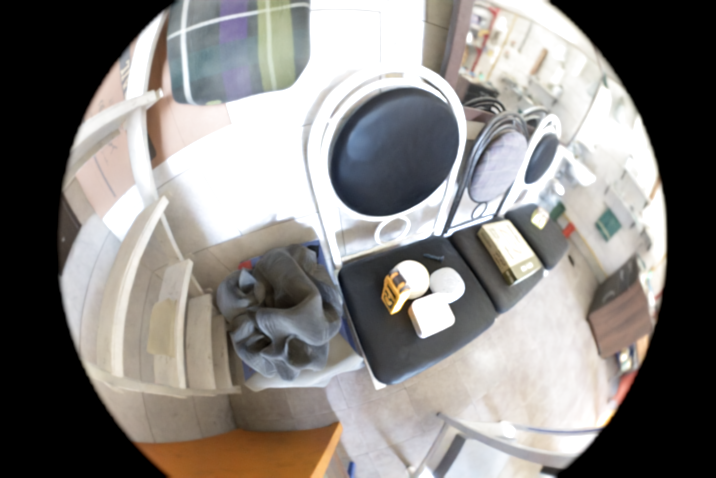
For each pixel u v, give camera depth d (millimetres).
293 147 392
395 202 445
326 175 347
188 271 365
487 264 544
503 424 363
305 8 104
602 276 723
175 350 216
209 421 332
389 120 264
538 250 563
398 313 454
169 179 280
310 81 280
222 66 131
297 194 504
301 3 93
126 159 145
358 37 220
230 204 433
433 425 524
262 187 441
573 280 887
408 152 331
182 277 339
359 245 813
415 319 408
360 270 541
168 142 213
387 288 398
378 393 663
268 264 412
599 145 468
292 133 364
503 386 578
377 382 376
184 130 221
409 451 441
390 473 354
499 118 336
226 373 506
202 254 510
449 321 384
